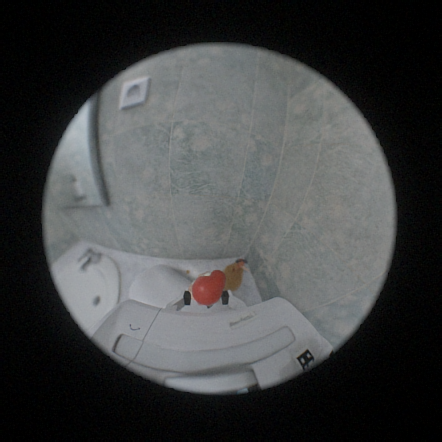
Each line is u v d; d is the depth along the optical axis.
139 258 0.307
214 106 0.102
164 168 0.170
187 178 0.197
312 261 0.110
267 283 0.235
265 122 0.130
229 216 0.283
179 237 0.297
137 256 0.311
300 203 0.155
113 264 0.207
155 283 0.170
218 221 0.286
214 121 0.126
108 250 0.253
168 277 0.206
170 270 0.245
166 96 0.062
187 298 0.080
